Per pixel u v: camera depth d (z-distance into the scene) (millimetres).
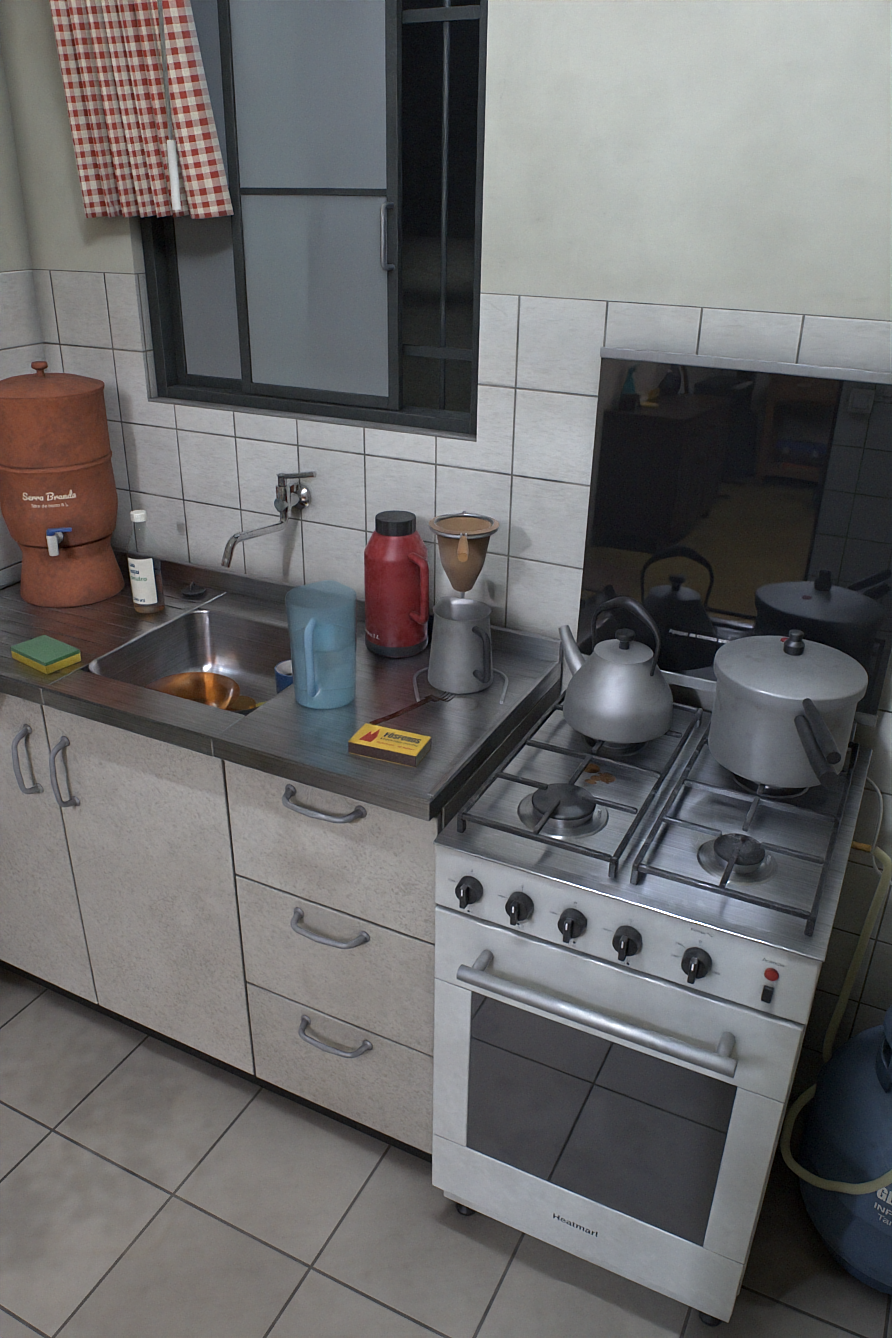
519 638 1849
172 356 2058
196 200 1777
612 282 1551
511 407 1707
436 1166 1658
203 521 2119
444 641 1689
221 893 1758
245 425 1973
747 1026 1256
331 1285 1658
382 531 1767
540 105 1495
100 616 2006
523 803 1458
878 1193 1523
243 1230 1745
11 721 1843
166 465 2105
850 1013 1871
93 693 1704
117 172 1803
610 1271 1685
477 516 1676
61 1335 1571
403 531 1761
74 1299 1625
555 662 1827
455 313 3274
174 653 2012
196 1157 1878
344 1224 1759
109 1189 1812
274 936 1738
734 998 1253
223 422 1994
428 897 1532
